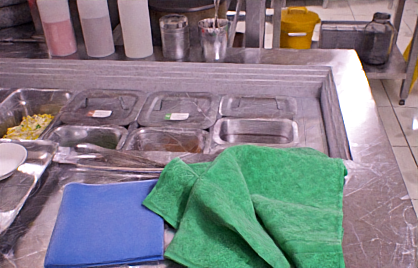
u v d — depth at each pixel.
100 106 1.039
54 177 0.703
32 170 0.719
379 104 2.555
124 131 0.939
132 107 1.031
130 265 0.553
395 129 2.334
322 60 1.047
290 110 0.991
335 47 2.618
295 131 0.922
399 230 0.590
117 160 0.737
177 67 1.061
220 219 0.546
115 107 1.033
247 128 0.974
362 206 0.630
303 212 0.586
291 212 0.585
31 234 0.601
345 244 0.572
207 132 0.927
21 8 1.296
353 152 0.739
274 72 1.040
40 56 1.110
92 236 0.585
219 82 1.058
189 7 1.247
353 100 0.885
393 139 2.257
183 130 0.937
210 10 1.265
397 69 2.476
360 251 0.562
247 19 1.125
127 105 1.040
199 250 0.554
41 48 1.154
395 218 0.609
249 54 1.087
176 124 0.954
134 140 0.926
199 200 0.568
